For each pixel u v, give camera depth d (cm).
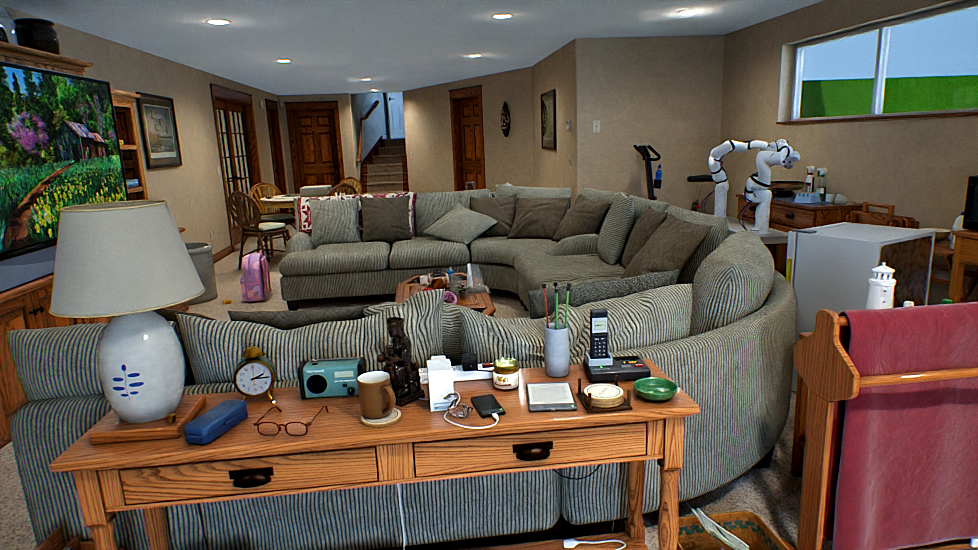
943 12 396.7
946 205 389.5
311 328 193.4
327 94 1206.2
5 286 310.9
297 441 142.7
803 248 311.5
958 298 336.0
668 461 157.5
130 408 145.6
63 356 180.7
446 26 538.3
